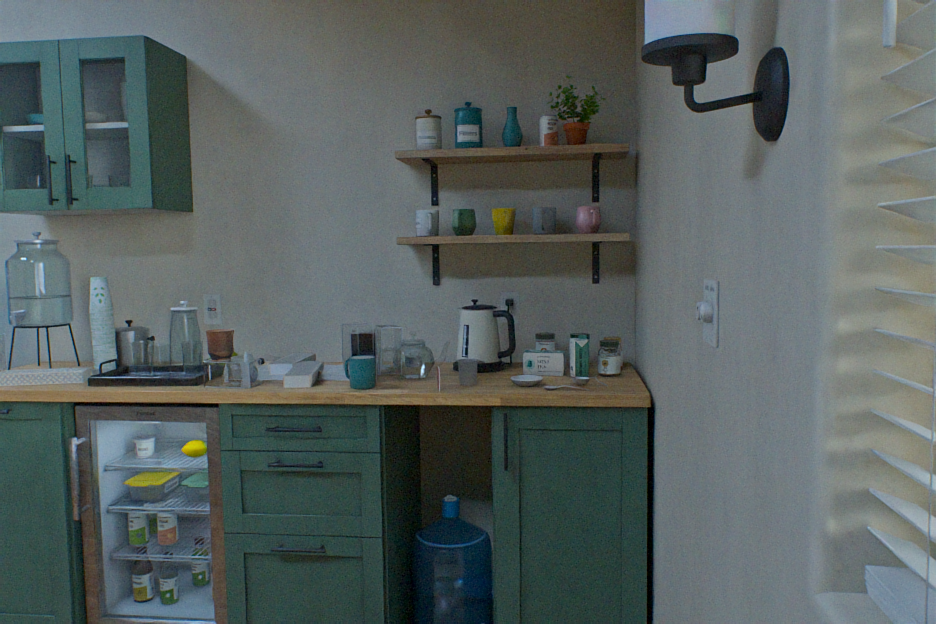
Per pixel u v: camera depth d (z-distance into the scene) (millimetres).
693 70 946
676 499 1808
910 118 727
